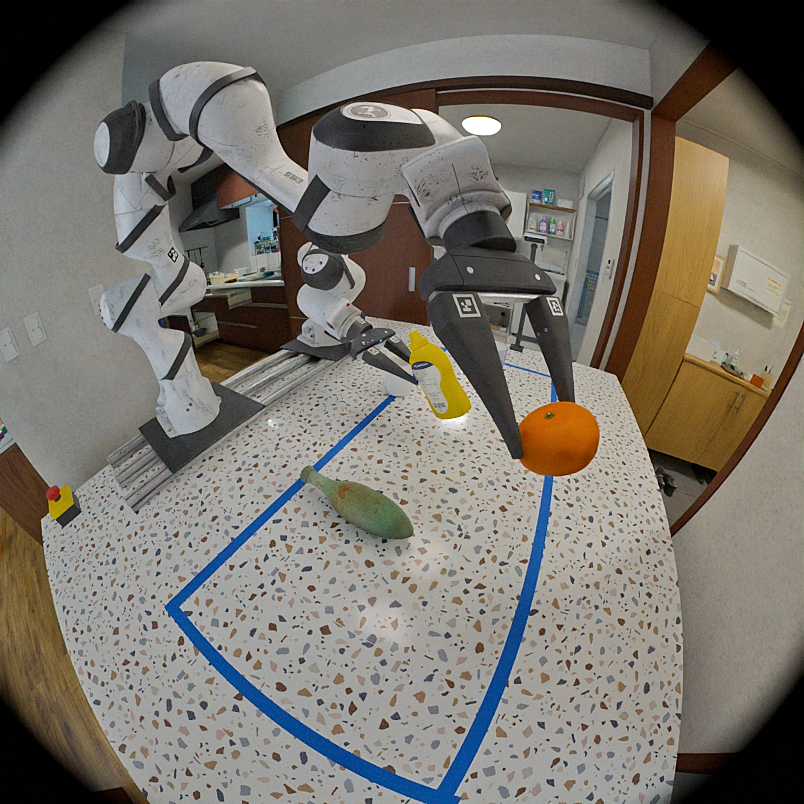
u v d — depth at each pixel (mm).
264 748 143
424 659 261
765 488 177
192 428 563
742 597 145
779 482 150
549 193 2425
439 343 1121
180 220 2534
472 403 750
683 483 1291
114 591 255
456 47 584
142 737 97
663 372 1155
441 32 516
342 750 157
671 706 116
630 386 1312
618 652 217
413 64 712
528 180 2523
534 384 853
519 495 486
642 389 1275
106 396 805
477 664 250
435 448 600
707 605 209
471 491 500
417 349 523
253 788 95
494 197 179
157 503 425
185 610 273
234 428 593
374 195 209
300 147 1180
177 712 147
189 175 2068
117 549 319
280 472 530
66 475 646
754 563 151
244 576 341
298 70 785
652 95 351
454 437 631
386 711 203
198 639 243
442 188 165
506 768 127
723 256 792
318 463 556
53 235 387
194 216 2404
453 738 170
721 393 961
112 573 279
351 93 910
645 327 1110
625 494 460
